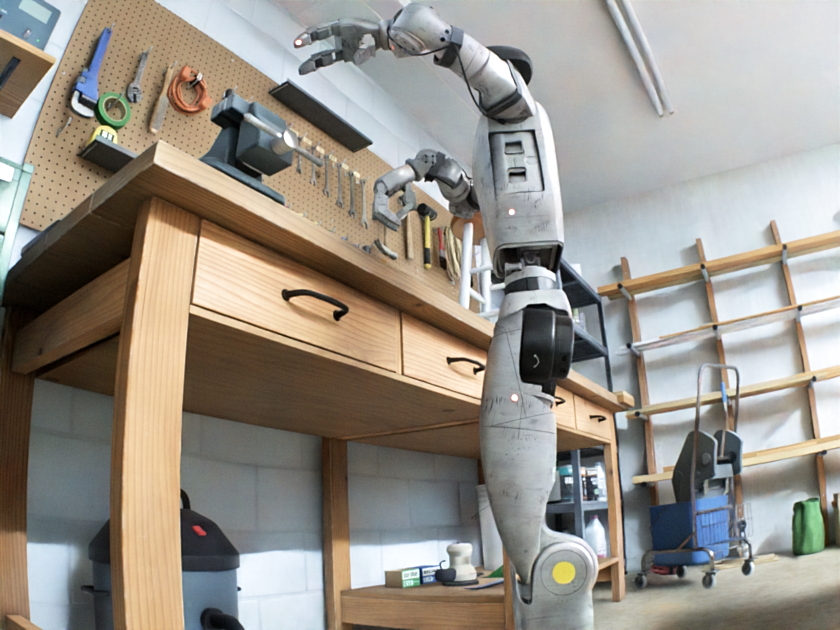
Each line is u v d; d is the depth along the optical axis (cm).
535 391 76.6
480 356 151.5
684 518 241.1
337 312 104.1
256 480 167.8
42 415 114.2
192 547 104.3
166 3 165.0
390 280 110.3
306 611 170.8
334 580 177.4
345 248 100.2
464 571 182.2
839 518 239.2
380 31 98.0
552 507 275.7
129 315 70.5
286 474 178.6
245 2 200.9
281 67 214.8
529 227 91.8
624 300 373.3
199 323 82.1
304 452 187.7
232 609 109.3
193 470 149.1
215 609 101.7
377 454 220.9
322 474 189.8
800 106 276.9
